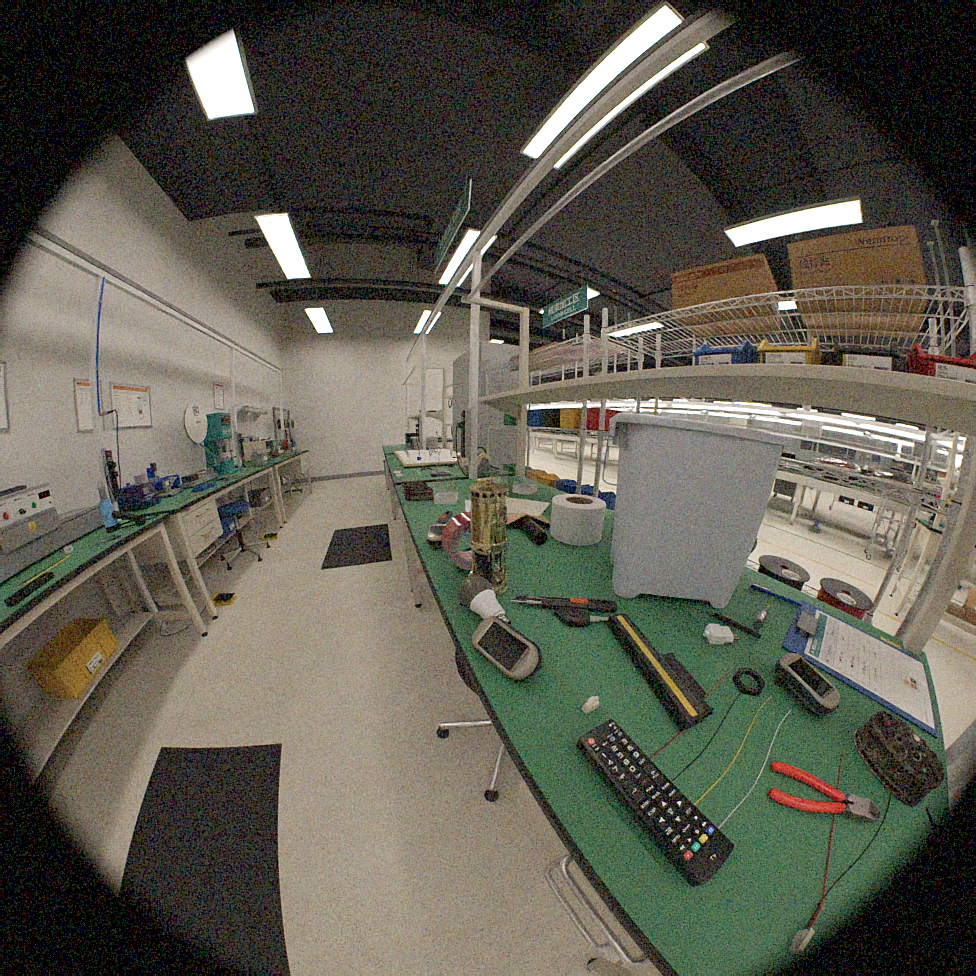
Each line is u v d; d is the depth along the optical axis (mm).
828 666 217
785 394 340
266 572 1714
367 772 616
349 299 3877
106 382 612
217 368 1975
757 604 407
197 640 926
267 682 856
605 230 1907
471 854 410
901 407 145
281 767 538
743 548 371
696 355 423
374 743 727
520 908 264
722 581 400
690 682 263
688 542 406
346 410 4936
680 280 653
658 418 364
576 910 245
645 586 457
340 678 983
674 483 388
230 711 657
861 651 208
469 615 437
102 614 565
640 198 1351
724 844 82
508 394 1064
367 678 1012
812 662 237
